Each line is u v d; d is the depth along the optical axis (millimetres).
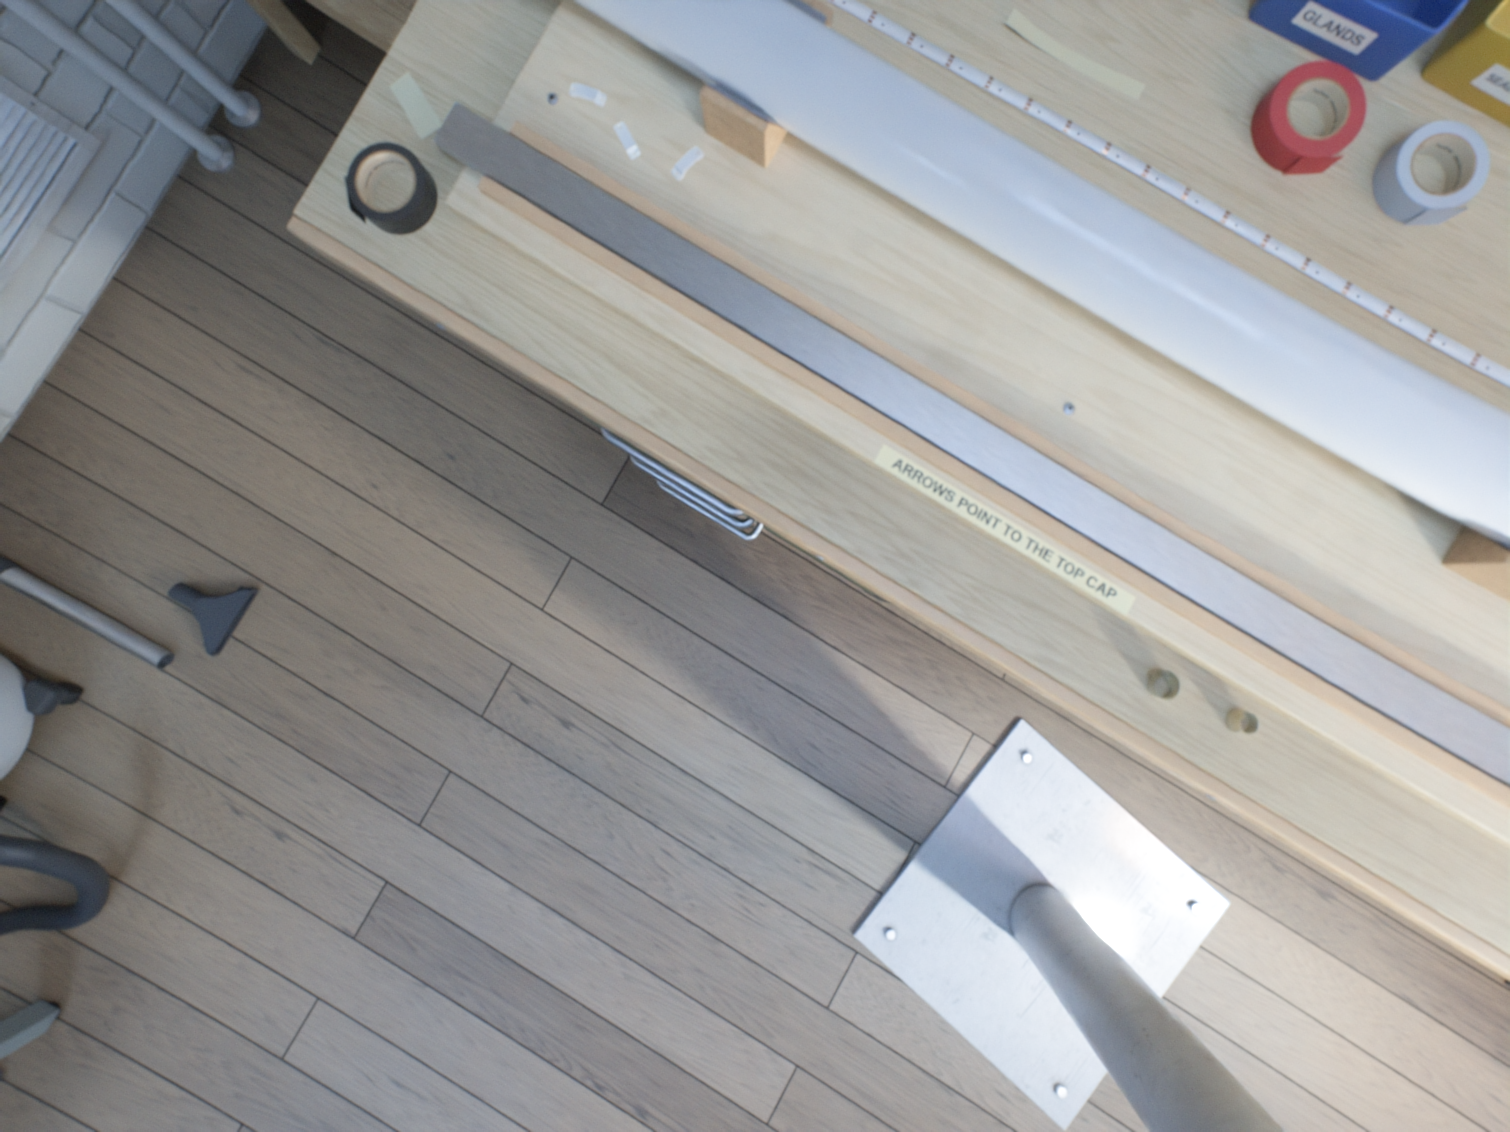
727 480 507
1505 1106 1358
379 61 1455
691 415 509
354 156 518
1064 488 479
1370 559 487
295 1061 1353
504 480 1411
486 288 513
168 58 1340
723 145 501
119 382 1419
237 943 1364
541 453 1414
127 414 1415
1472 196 499
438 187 517
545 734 1386
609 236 487
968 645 504
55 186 1273
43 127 1225
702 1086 1352
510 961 1363
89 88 1264
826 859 1375
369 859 1372
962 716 1390
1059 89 523
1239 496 489
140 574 1399
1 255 1263
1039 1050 1346
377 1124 1348
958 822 1367
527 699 1389
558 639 1395
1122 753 1387
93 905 1314
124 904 1367
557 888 1370
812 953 1366
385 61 522
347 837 1374
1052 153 520
